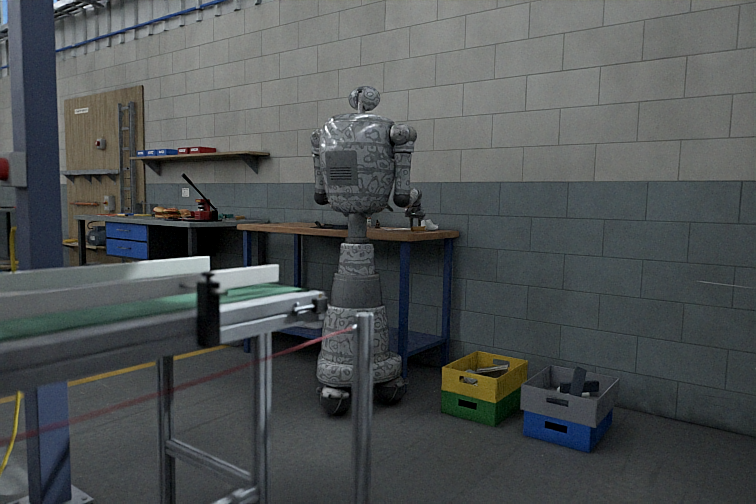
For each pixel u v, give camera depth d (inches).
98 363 44.64
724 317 103.98
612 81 112.77
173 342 50.10
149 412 108.62
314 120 161.25
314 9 158.40
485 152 130.27
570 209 119.50
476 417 106.78
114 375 130.59
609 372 116.98
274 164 172.27
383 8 144.46
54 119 70.60
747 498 80.81
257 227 144.05
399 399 114.69
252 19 173.71
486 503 78.09
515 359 117.79
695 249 106.05
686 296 107.49
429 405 115.30
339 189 106.48
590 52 114.91
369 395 59.18
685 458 93.29
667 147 107.69
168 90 202.23
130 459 89.07
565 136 119.08
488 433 101.85
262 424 59.75
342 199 106.97
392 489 81.38
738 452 95.98
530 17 121.82
